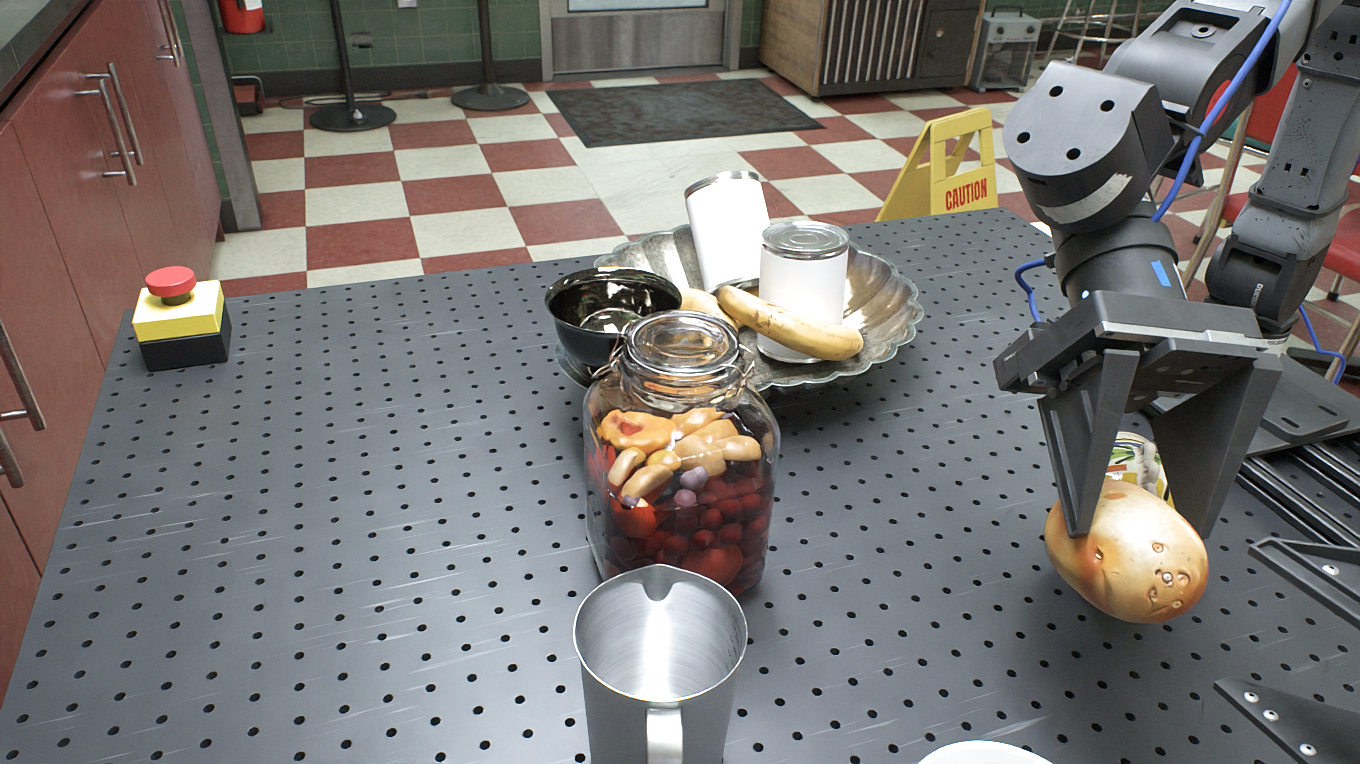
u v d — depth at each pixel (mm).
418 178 3120
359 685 570
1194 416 498
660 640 538
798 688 579
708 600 508
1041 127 463
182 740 534
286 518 692
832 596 645
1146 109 447
